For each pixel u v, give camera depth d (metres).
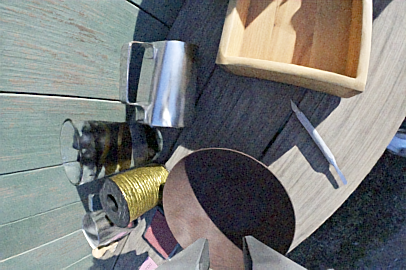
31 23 0.116
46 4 0.117
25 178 0.201
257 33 0.187
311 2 0.148
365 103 0.140
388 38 0.115
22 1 0.096
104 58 0.216
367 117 0.140
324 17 0.144
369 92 0.136
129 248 0.382
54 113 0.198
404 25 0.101
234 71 0.193
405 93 0.113
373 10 0.118
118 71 0.249
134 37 0.232
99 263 0.674
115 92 0.268
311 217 0.176
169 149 0.283
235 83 0.218
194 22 0.243
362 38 0.101
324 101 0.164
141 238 0.348
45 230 0.286
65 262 0.421
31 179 0.211
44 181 0.236
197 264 0.070
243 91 0.213
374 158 0.137
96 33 0.184
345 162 0.155
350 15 0.128
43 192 0.243
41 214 0.259
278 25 0.173
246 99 0.212
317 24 0.150
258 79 0.202
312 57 0.158
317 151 0.172
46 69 0.159
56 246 0.343
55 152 0.230
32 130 0.181
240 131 0.219
